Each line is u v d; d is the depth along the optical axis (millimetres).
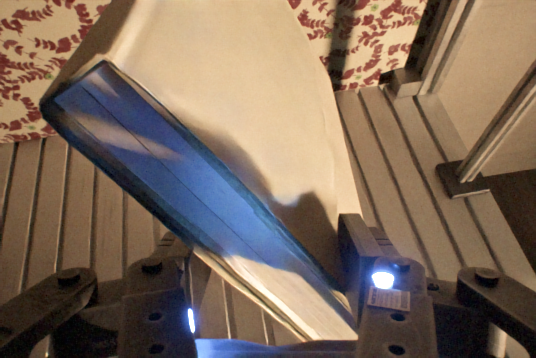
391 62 696
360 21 610
